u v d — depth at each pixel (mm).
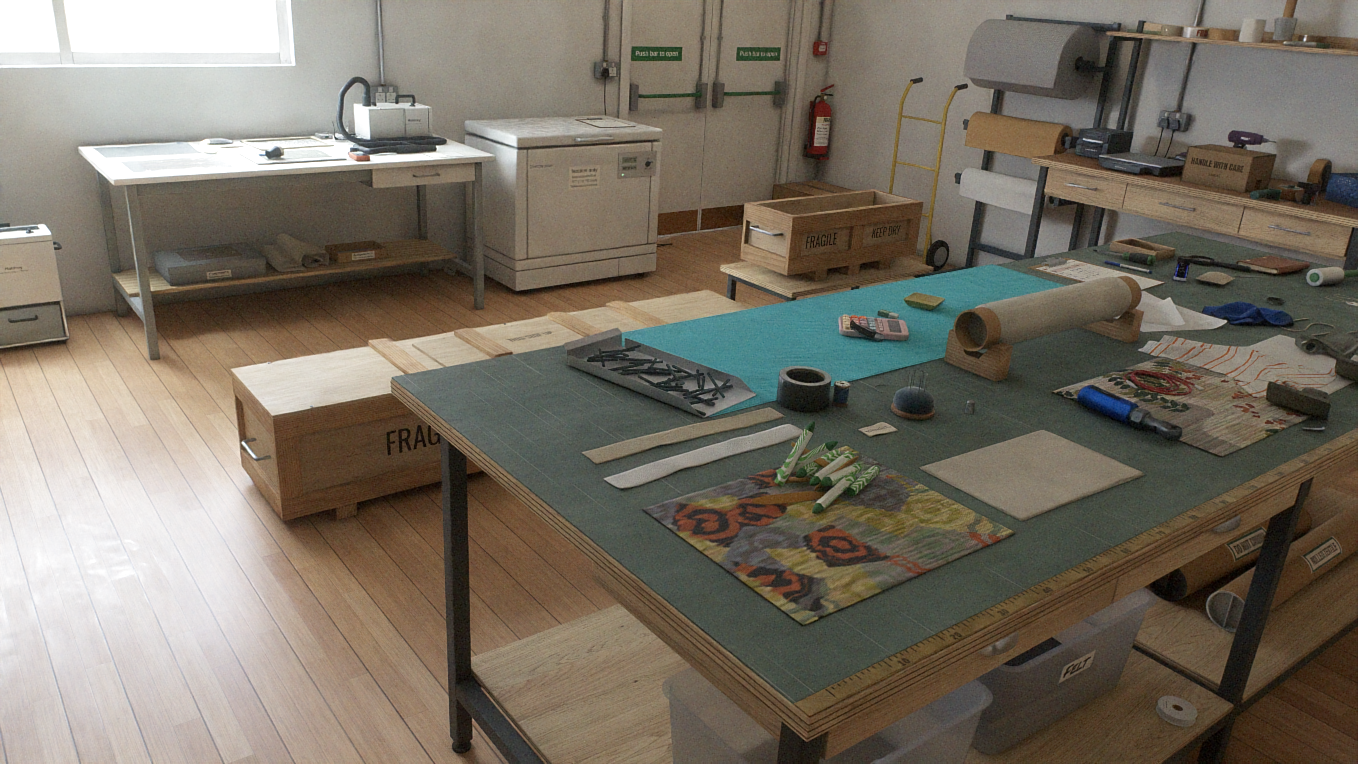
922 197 6841
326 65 5258
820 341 2378
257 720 2404
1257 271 3241
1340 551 2834
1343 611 2686
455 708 2288
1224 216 4618
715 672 1497
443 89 5672
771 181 7485
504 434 1819
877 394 2092
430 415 1908
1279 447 1948
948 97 6532
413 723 2422
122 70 4725
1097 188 5082
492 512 3376
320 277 5603
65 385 4156
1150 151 5550
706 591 1388
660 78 6617
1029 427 1974
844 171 7359
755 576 1425
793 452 1678
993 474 1767
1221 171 4671
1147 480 1783
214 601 2834
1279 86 4983
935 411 2024
